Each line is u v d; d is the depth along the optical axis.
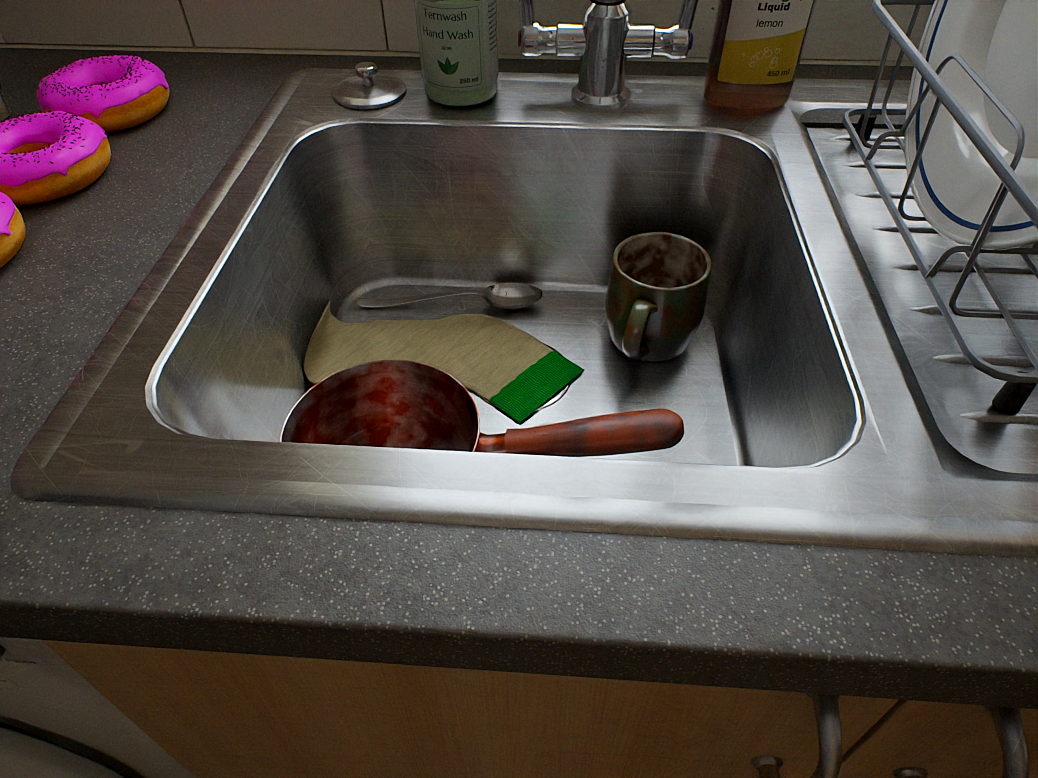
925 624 0.303
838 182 0.557
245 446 0.371
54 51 0.743
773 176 0.568
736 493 0.347
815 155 0.581
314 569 0.324
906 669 0.294
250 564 0.326
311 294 0.637
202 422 0.459
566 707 0.439
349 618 0.307
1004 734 0.373
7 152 0.547
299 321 0.611
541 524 0.337
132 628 0.322
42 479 0.355
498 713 0.455
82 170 0.536
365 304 0.705
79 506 0.349
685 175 0.638
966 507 0.341
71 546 0.333
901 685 0.306
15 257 0.492
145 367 0.412
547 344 0.668
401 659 0.325
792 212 0.522
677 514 0.337
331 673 0.427
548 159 0.638
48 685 0.522
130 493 0.349
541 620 0.306
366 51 0.728
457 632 0.303
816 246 0.488
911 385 0.397
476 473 0.357
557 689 0.419
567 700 0.431
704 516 0.337
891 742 0.441
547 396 0.617
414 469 0.359
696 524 0.334
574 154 0.633
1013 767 0.367
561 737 0.478
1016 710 0.376
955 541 0.326
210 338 0.469
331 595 0.315
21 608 0.315
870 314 0.438
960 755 0.448
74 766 0.619
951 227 0.442
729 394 0.620
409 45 0.719
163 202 0.539
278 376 0.570
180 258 0.485
